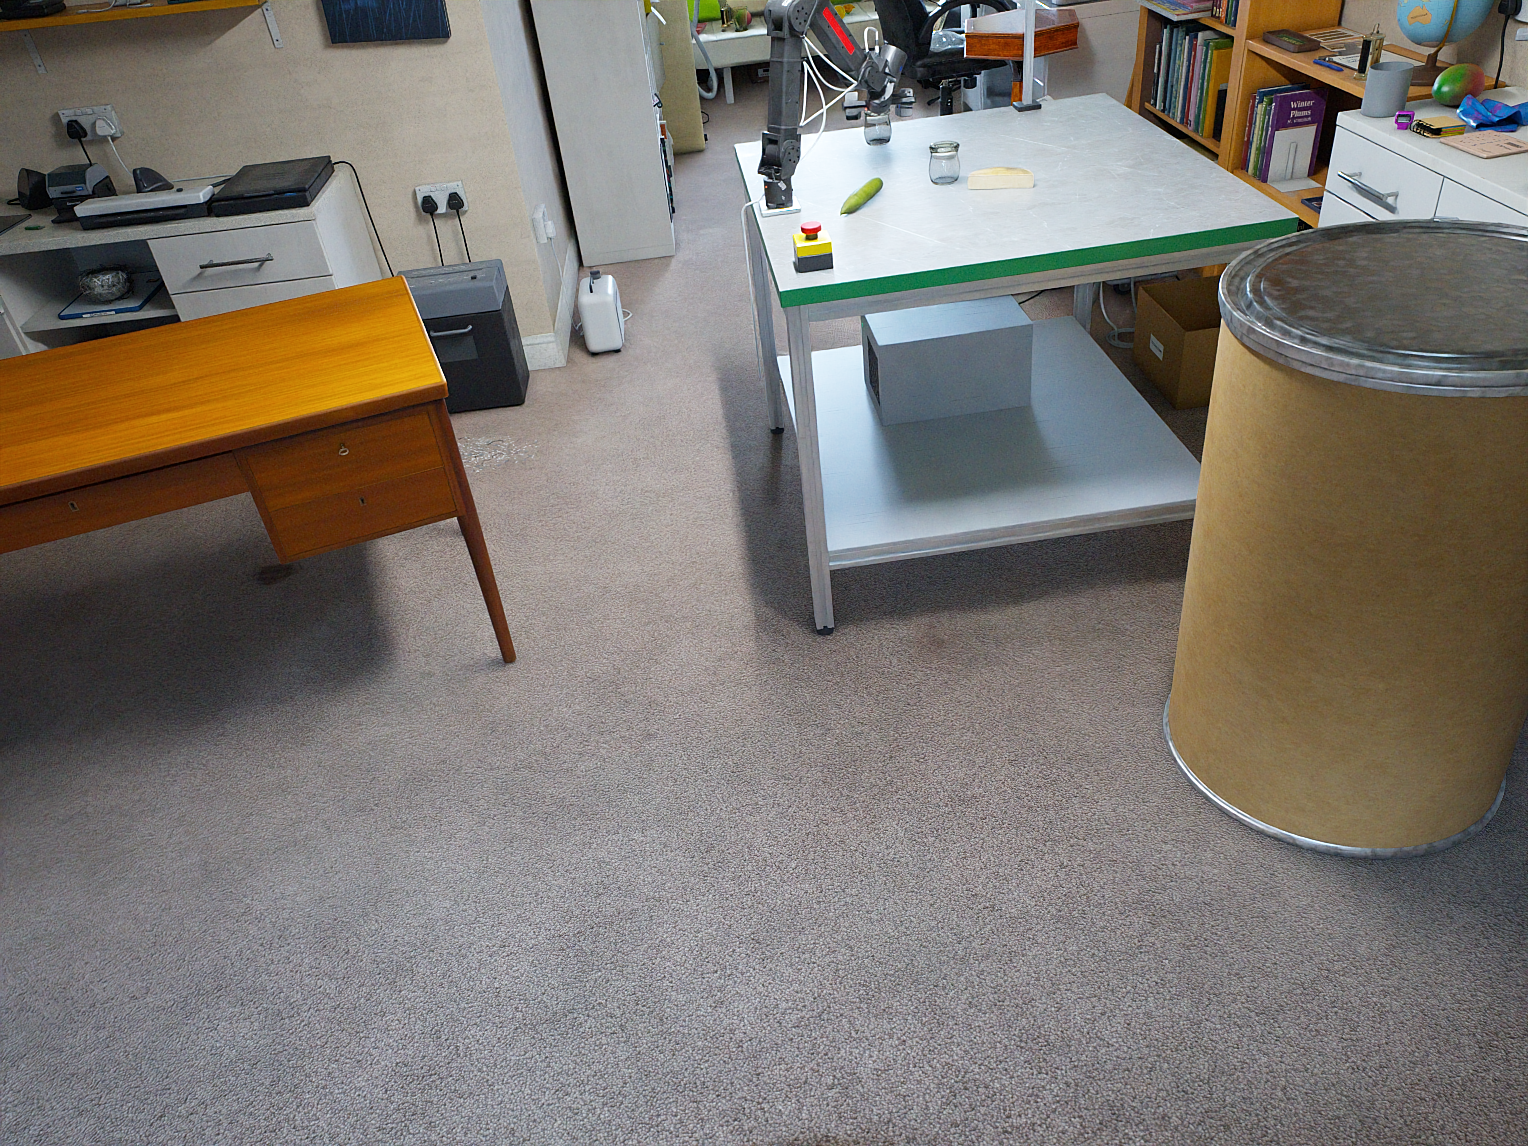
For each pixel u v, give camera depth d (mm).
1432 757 1846
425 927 2061
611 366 3984
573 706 2515
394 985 1967
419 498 2366
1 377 2486
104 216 3211
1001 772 2222
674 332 4173
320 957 2032
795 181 2694
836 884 2041
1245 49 3486
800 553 2913
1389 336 1580
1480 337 1549
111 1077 1885
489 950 2004
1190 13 3789
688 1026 1842
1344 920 1881
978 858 2056
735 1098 1735
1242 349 1702
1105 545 2804
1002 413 2924
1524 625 1718
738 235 4975
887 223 2386
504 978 1954
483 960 1989
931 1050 1765
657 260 4822
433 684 2630
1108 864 2017
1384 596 1691
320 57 3439
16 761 2564
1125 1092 1683
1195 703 2077
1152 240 2161
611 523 3129
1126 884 1979
